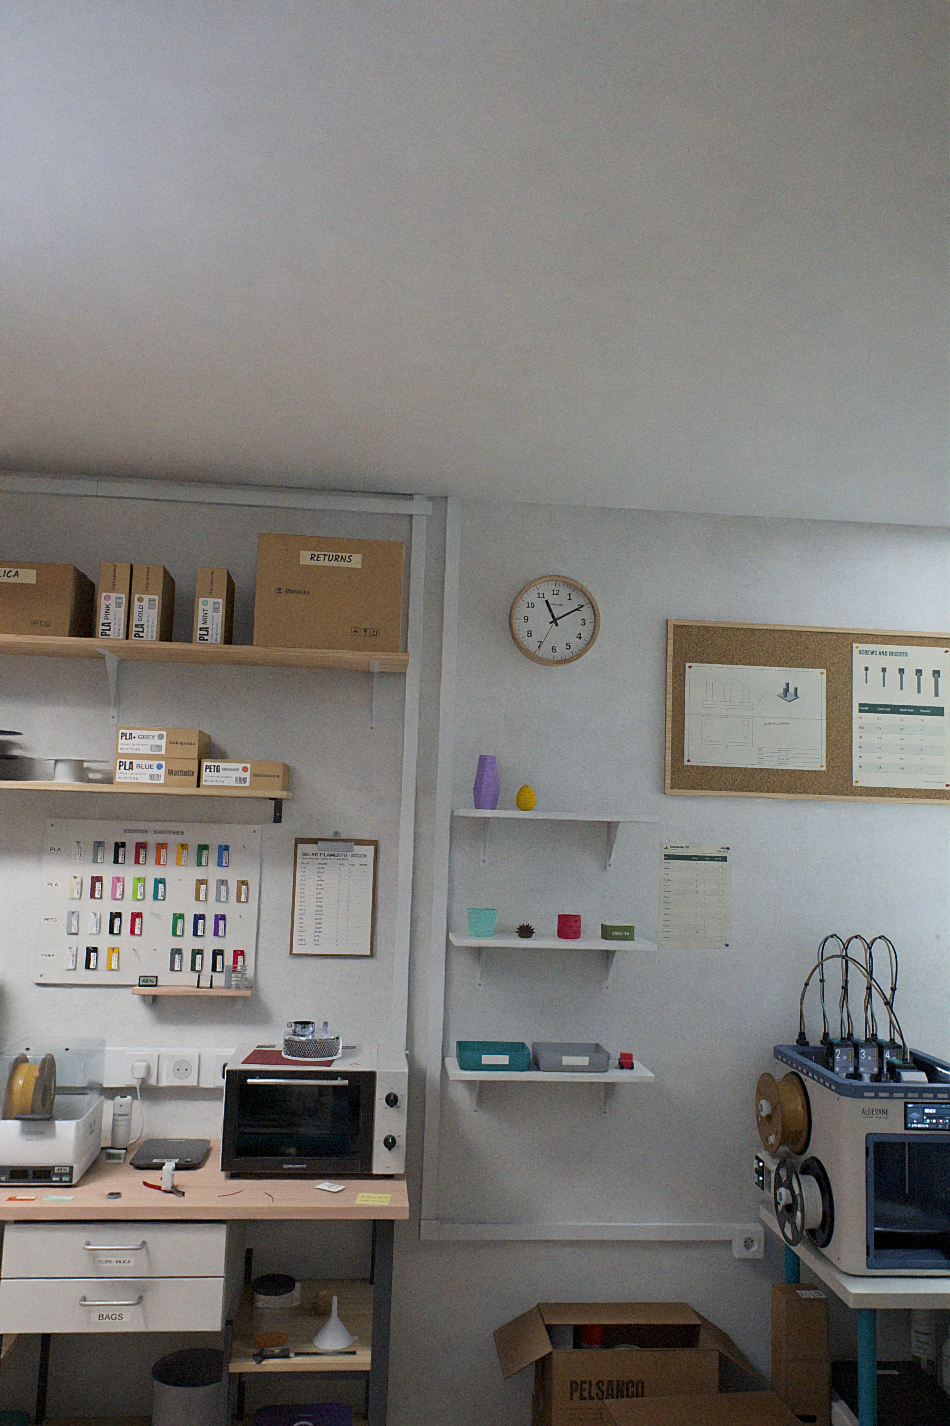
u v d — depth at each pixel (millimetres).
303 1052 2833
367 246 1885
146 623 2956
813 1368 2884
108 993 3081
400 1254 3087
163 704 3170
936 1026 3288
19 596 2910
